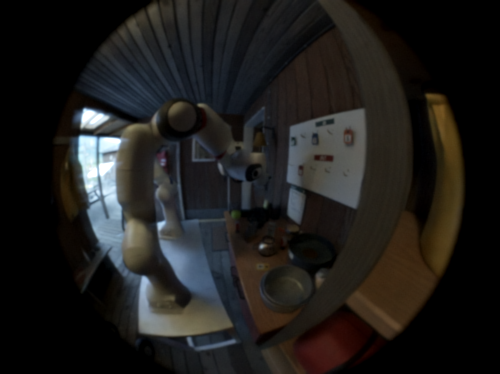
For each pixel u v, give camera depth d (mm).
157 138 223
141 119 1531
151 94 913
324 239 514
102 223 1196
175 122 188
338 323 98
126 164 154
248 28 337
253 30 355
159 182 637
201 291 355
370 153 58
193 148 2131
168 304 207
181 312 221
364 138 318
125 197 160
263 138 1025
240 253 541
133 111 1132
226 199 2573
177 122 191
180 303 243
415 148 140
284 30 335
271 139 1146
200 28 274
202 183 2339
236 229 705
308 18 191
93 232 467
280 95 903
